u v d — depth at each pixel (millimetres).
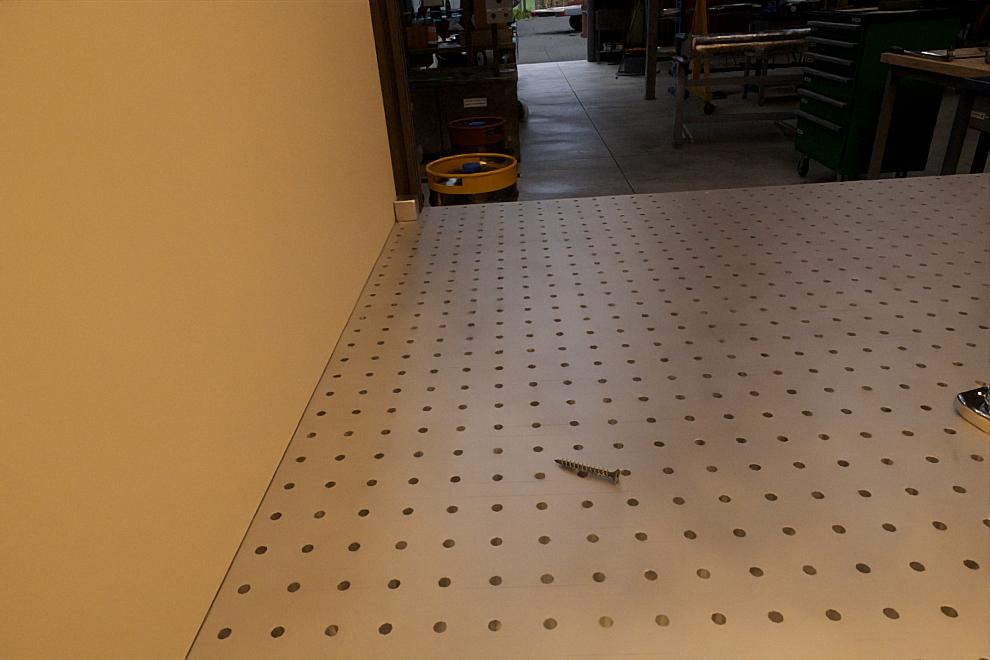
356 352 533
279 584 323
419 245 755
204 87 335
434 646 286
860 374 452
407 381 487
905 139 3427
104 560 238
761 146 4929
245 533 357
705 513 345
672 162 4683
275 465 402
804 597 294
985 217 707
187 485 298
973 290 554
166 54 299
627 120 6248
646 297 587
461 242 754
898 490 350
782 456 381
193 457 304
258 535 354
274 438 402
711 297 578
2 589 192
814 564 310
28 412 205
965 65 2467
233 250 358
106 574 238
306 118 498
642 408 434
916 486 351
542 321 559
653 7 6864
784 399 432
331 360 524
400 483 384
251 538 353
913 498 344
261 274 395
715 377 462
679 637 281
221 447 332
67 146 230
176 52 308
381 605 307
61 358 221
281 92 447
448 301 612
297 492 384
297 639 294
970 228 681
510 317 570
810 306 549
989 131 2375
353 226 624
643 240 718
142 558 261
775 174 4218
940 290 558
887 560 309
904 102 3341
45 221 217
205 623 305
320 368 500
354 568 329
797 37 4593
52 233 220
